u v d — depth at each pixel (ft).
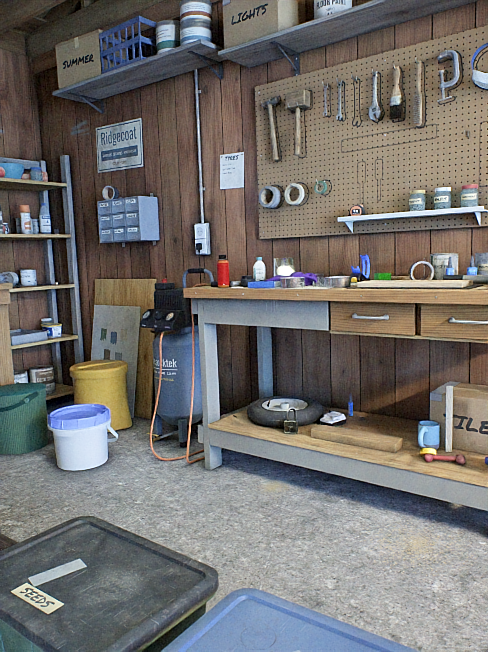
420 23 7.908
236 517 7.296
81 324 13.637
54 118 13.287
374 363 8.993
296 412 8.453
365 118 8.486
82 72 11.091
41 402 10.251
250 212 10.122
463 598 5.442
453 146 7.758
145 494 8.110
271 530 6.919
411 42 8.016
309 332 9.670
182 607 4.009
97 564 4.644
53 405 13.342
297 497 7.829
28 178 12.869
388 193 8.411
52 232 13.898
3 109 12.917
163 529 7.044
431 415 7.473
